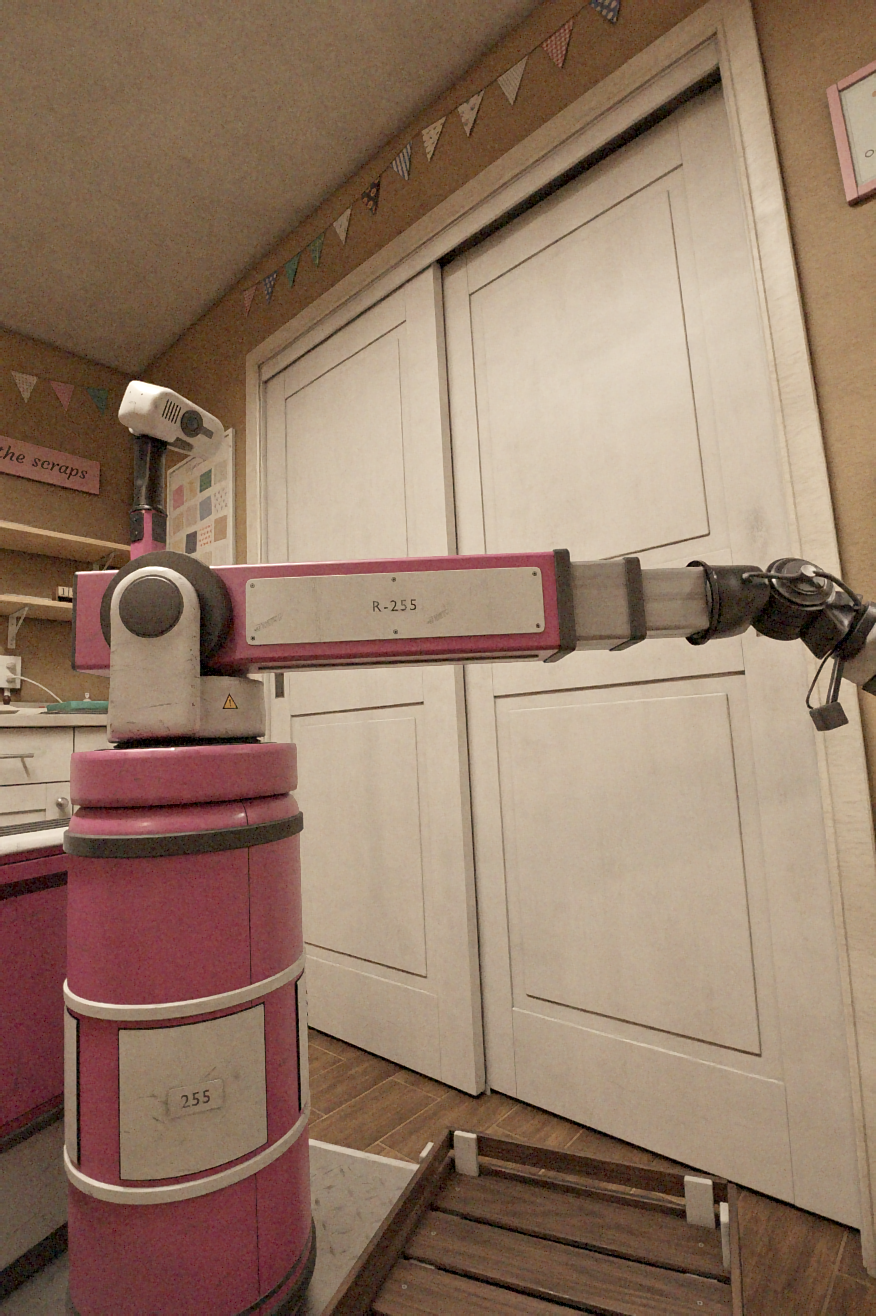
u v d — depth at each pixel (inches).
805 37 39.84
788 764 40.58
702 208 46.43
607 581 25.09
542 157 53.51
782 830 40.56
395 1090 55.46
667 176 48.70
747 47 41.73
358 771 65.49
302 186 72.57
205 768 21.91
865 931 34.73
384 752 63.10
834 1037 37.82
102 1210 19.87
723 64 43.03
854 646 24.78
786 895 40.15
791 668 40.81
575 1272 23.18
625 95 48.26
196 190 72.22
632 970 46.66
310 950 69.25
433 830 58.10
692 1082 43.18
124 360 103.55
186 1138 20.03
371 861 63.40
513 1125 49.48
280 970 23.01
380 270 66.27
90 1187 20.02
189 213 75.38
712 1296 21.74
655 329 48.51
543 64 54.05
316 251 74.81
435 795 58.20
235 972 21.52
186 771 21.65
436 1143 28.81
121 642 22.56
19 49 55.72
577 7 51.99
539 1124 49.43
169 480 96.16
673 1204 25.90
